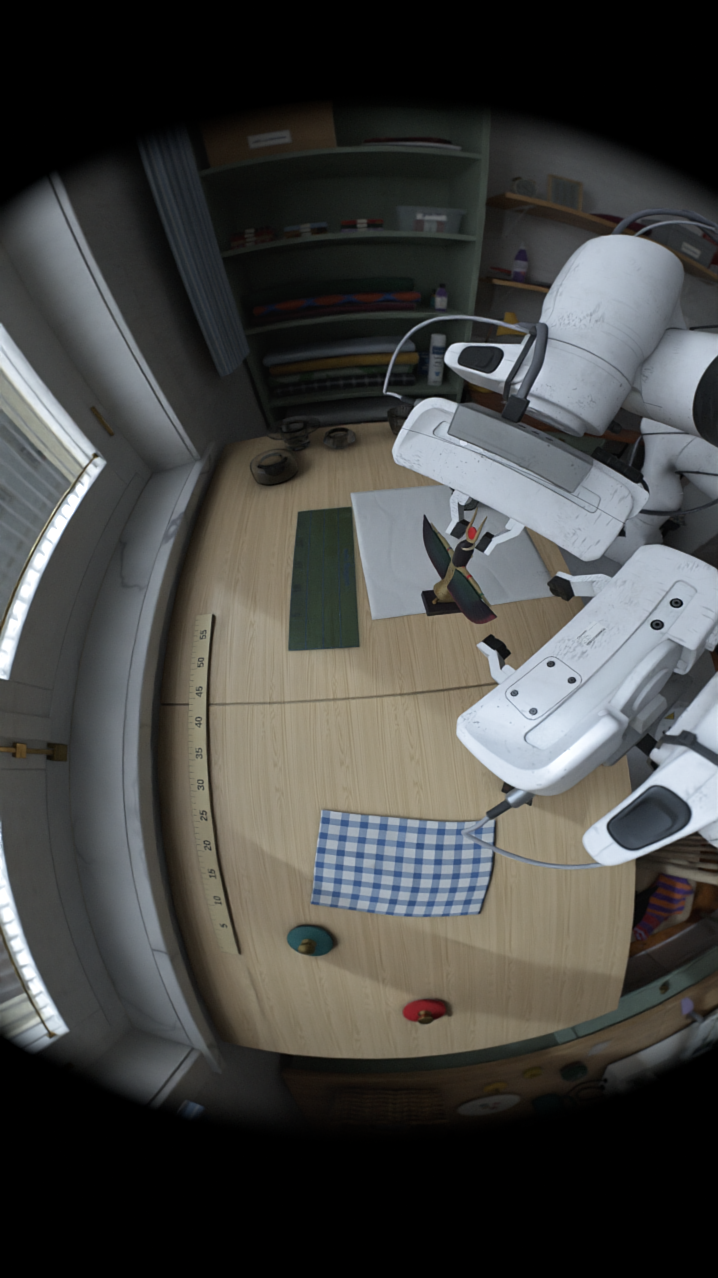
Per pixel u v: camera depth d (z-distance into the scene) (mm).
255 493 581
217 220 279
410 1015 164
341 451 628
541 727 144
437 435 218
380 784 347
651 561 153
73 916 176
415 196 313
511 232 427
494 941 231
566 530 207
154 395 400
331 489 570
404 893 277
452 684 399
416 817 326
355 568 484
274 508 556
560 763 117
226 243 379
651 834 69
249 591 477
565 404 141
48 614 324
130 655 385
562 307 103
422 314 669
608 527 188
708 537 1052
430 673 407
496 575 467
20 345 158
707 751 68
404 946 239
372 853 305
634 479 167
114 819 280
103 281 161
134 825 278
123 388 364
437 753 361
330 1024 160
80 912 191
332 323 877
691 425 126
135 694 359
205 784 346
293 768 360
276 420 1126
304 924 259
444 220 333
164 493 541
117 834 270
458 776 346
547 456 147
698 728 77
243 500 574
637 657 132
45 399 260
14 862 150
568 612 434
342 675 412
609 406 136
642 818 75
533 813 315
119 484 473
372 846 309
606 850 76
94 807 285
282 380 926
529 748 139
